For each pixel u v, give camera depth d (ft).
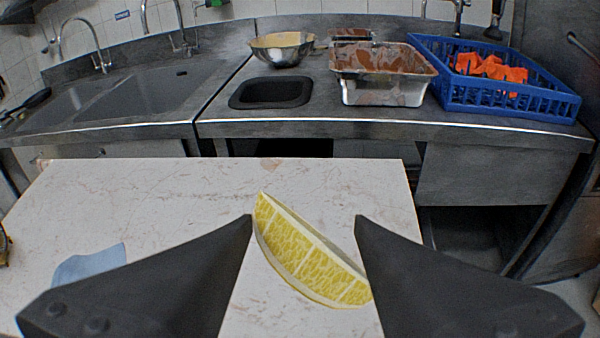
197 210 1.365
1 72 3.542
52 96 4.226
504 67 2.266
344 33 3.389
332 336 0.839
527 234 2.732
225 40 4.040
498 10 2.051
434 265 0.212
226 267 0.269
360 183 1.427
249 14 3.798
